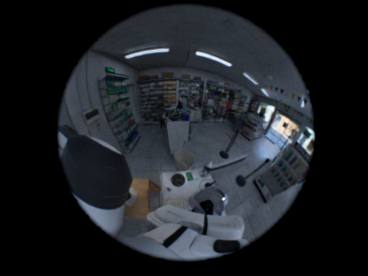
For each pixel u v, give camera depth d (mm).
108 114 931
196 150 1956
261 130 2450
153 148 1890
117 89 896
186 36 484
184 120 1285
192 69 2298
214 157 1735
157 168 1365
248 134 2462
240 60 828
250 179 1000
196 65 1956
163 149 1901
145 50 724
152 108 3040
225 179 1160
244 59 707
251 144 2203
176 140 1493
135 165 1304
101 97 625
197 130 2954
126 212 175
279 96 1087
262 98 2885
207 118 3748
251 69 945
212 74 2507
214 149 2006
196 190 404
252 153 1754
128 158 1418
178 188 414
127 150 1541
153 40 487
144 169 1276
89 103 372
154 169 1330
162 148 1931
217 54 958
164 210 88
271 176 562
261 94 2604
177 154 1303
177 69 2217
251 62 661
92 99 419
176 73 2324
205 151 1930
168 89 2686
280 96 1013
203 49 876
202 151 1928
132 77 1602
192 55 1234
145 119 3276
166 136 2452
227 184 1049
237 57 769
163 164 1481
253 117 2233
